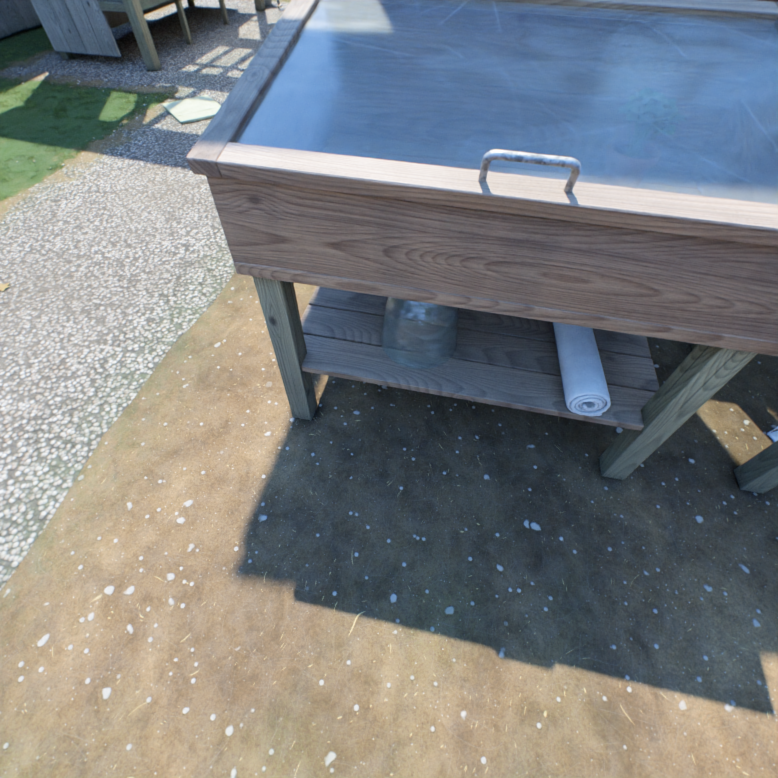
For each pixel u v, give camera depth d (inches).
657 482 44.79
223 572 38.33
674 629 36.18
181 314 59.61
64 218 74.50
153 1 124.22
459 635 35.58
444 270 27.98
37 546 39.44
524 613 36.72
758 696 33.36
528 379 40.99
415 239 26.64
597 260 25.19
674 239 23.29
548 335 44.87
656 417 36.07
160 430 47.61
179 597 36.98
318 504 42.53
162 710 32.09
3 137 94.95
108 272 65.22
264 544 39.96
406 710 32.38
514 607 37.00
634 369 42.08
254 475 44.38
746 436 48.64
